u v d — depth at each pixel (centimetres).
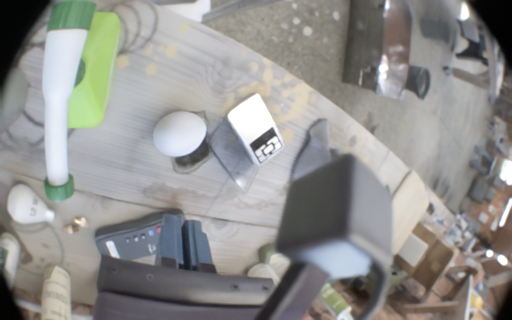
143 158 36.8
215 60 35.3
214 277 12.1
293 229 5.8
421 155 306.1
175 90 34.6
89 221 35.7
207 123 39.7
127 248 38.3
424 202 98.9
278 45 136.4
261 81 40.9
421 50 208.2
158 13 27.4
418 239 109.3
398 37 134.1
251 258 60.6
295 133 49.6
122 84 29.9
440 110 289.9
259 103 40.6
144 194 39.5
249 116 40.9
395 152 258.3
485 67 398.7
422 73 190.0
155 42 29.5
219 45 34.4
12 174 24.0
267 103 43.5
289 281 6.2
